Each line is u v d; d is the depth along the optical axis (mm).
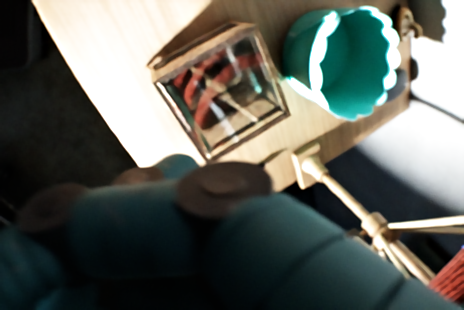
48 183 1224
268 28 404
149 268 62
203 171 75
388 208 1053
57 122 1093
